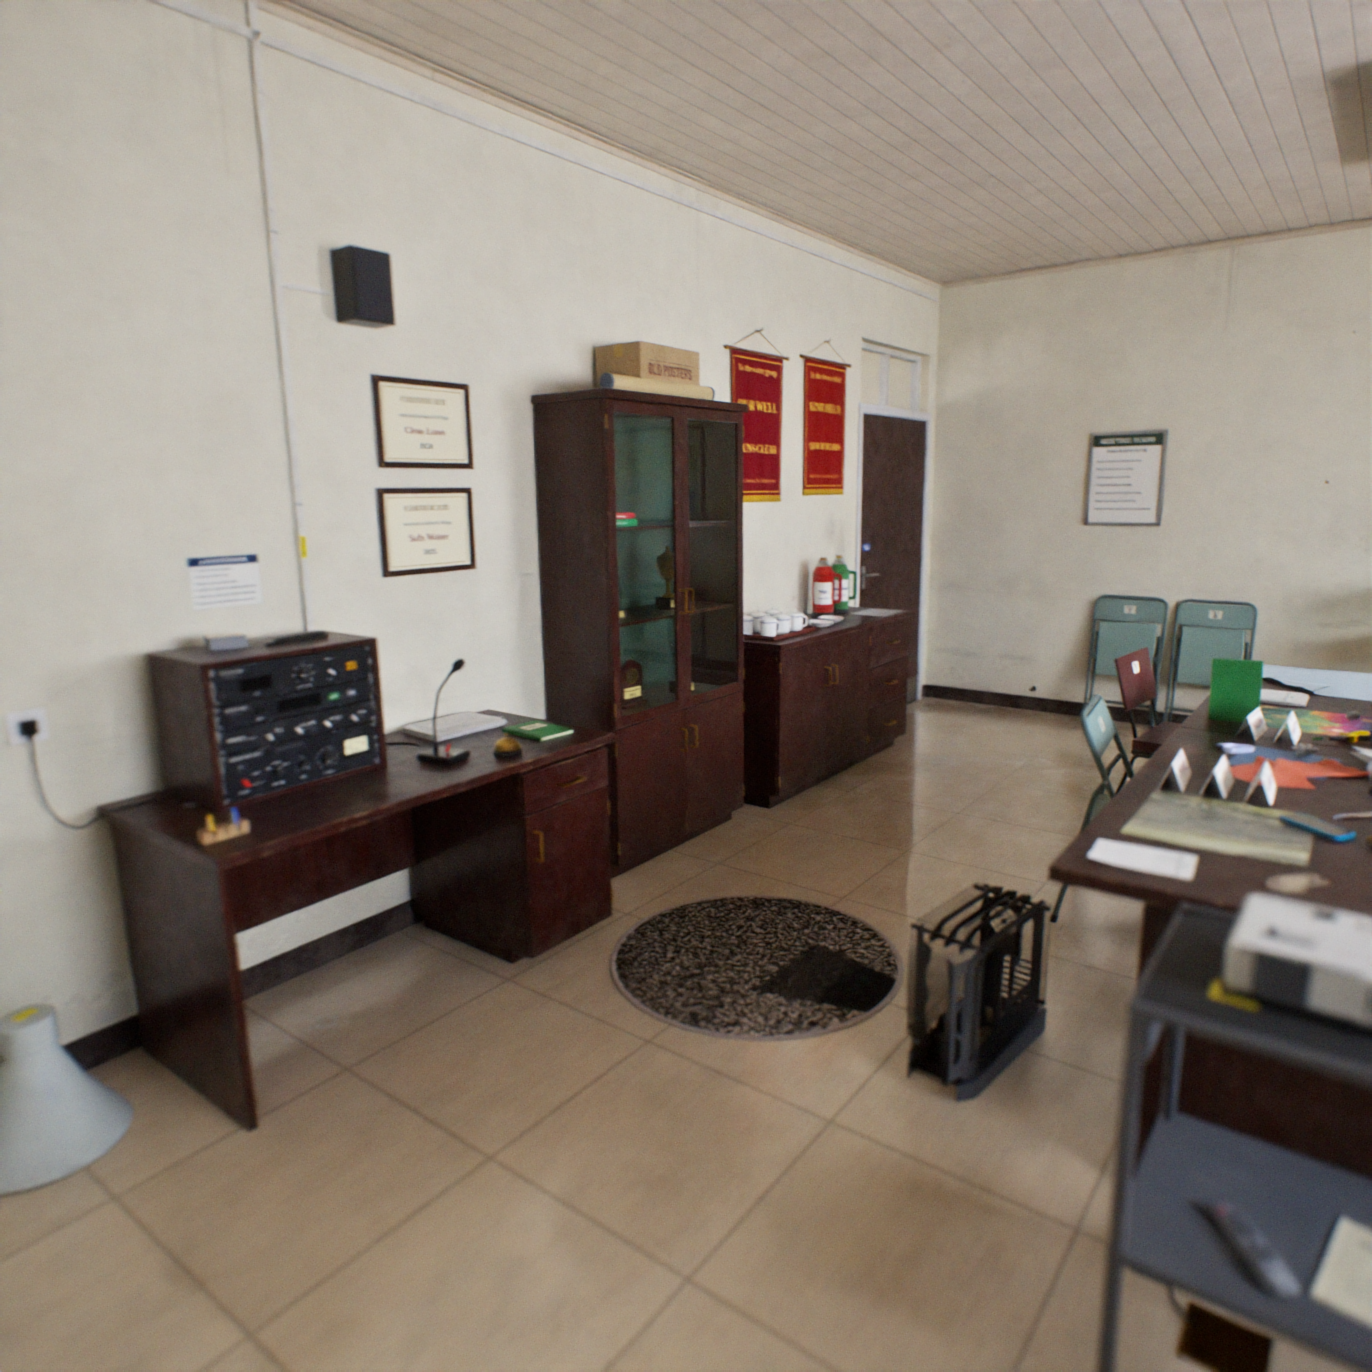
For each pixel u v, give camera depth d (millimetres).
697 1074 2565
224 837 2294
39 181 2314
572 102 3460
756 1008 2880
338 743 2763
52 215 2343
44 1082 2245
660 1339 1765
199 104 2589
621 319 4034
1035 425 6364
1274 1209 1590
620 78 3265
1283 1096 1925
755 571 5095
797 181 4379
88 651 2515
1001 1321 1793
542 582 3799
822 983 3021
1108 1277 1521
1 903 2417
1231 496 5739
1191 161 4179
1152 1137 1770
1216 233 5384
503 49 3040
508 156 3457
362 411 3091
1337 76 3325
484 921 3204
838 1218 2052
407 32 2920
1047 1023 2787
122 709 2599
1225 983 1435
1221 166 4250
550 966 3162
